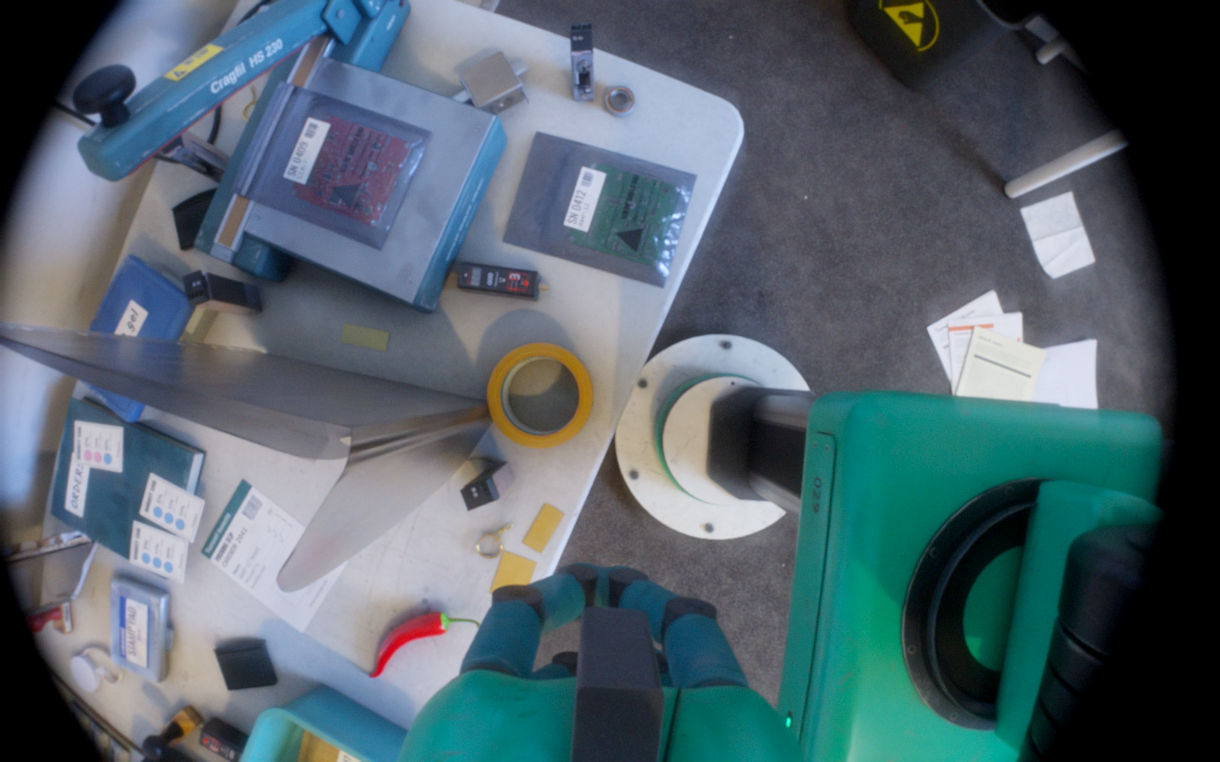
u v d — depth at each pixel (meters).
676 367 1.208
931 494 0.240
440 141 0.465
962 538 0.239
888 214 1.232
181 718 0.526
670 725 0.098
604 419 0.522
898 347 1.234
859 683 0.242
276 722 0.478
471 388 0.527
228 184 0.479
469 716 0.103
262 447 0.536
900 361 1.234
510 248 0.525
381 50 0.504
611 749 0.080
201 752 0.543
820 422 0.288
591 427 0.523
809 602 0.277
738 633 1.254
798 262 1.242
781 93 1.239
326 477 0.533
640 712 0.080
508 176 0.524
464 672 0.118
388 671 0.533
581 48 0.432
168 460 0.519
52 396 0.547
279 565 0.536
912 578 0.239
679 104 0.517
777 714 0.113
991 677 0.239
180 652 0.542
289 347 0.534
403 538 0.531
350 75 0.468
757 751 0.098
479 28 0.524
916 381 1.233
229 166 0.479
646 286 0.520
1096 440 0.236
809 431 0.302
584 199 0.507
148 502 0.519
